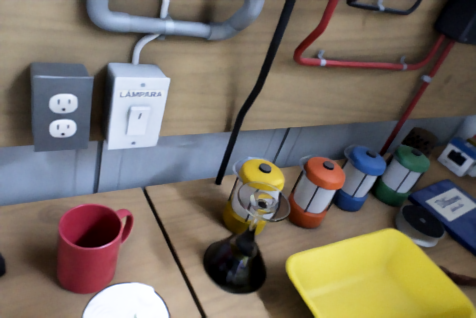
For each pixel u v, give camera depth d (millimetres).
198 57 606
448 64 971
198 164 869
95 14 468
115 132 561
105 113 568
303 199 747
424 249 827
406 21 789
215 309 576
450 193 1019
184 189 764
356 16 713
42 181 699
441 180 1092
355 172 811
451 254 839
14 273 534
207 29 556
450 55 949
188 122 682
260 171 656
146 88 539
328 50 734
